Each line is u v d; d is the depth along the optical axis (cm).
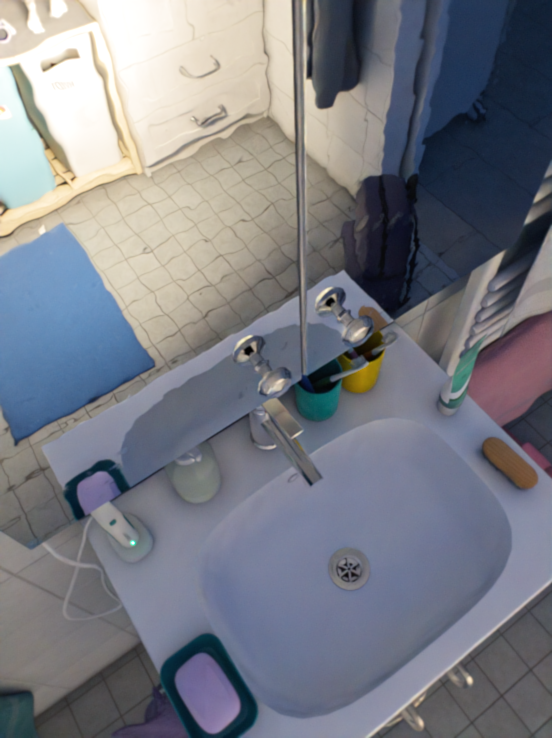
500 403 150.0
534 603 156.8
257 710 71.6
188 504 87.2
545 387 172.6
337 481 98.9
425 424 91.9
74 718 148.6
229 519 87.5
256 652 85.7
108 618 127.0
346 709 73.0
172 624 78.9
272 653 86.3
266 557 93.8
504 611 77.7
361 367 78.6
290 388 96.4
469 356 81.1
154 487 88.8
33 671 123.2
